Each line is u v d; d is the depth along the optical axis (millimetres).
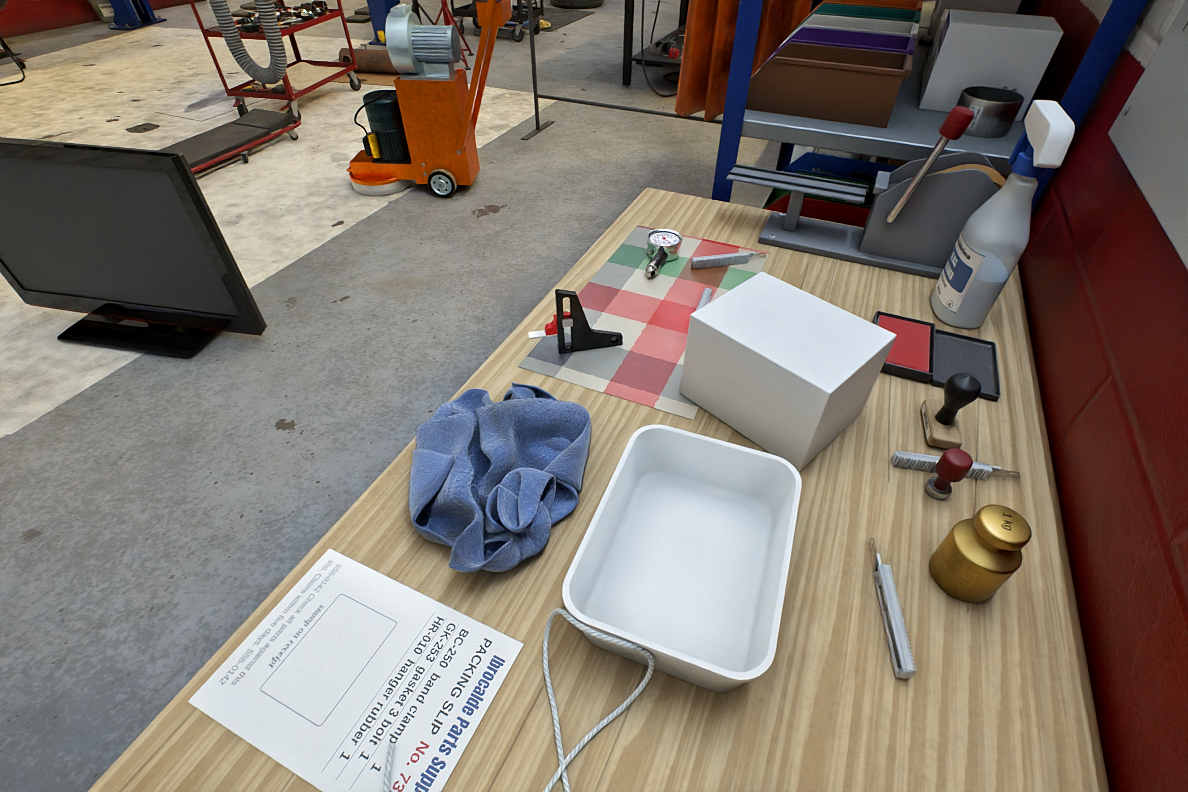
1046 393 659
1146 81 602
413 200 3083
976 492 557
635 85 4671
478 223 2892
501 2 2520
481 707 413
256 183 3234
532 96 4442
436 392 1975
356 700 416
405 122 2881
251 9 6728
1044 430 618
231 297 2007
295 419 1877
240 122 3625
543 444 569
